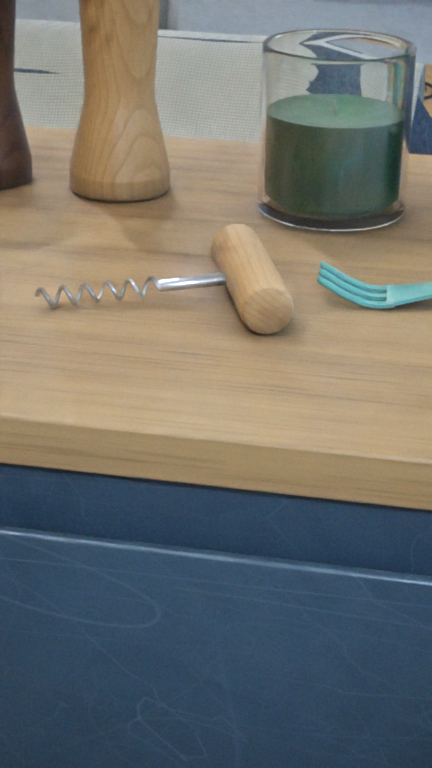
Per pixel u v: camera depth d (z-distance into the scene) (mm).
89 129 845
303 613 617
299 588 613
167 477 598
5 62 851
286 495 617
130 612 633
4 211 834
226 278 709
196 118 1161
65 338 673
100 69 831
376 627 613
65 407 609
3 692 661
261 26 3616
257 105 1157
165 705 648
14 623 646
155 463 597
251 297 671
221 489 622
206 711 645
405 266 768
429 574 619
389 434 593
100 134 842
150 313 702
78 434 598
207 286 711
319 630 619
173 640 634
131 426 594
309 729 639
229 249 722
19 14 3798
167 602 628
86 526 641
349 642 619
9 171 866
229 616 625
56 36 1209
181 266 760
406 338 682
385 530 615
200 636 631
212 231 811
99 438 597
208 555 616
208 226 818
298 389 629
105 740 661
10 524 648
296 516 620
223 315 702
